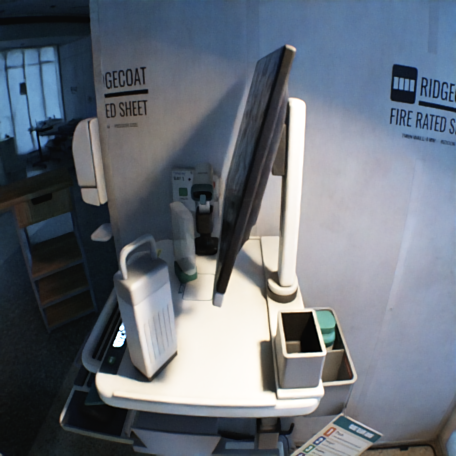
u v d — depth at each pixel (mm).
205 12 804
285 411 491
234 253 403
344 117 846
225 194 735
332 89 823
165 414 576
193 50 853
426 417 1248
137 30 853
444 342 1066
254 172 361
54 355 1928
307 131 884
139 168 1029
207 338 626
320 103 846
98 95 951
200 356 584
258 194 431
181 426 554
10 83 6366
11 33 5227
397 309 1048
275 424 881
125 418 646
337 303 1085
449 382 1141
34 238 3467
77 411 644
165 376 540
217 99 897
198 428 551
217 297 430
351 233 976
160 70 892
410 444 1336
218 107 906
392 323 1074
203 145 960
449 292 981
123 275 455
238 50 831
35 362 1849
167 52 867
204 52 850
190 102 915
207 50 846
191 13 811
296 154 573
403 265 978
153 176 1031
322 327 798
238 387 521
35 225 3798
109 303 727
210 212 933
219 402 488
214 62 856
